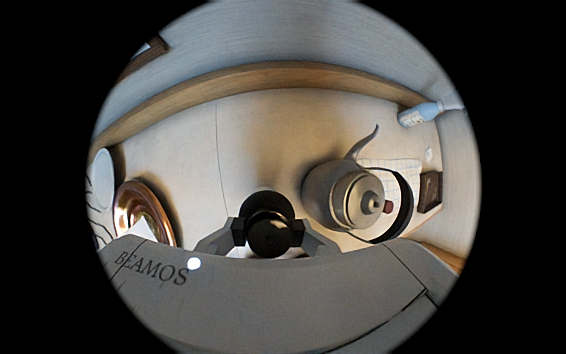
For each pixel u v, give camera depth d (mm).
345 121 279
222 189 260
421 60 113
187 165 246
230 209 263
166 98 167
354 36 116
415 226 337
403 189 96
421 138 319
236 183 261
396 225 93
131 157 218
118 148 206
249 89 239
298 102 264
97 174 164
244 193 264
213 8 57
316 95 267
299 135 269
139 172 226
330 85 250
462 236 238
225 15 72
